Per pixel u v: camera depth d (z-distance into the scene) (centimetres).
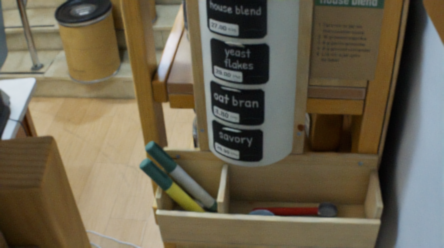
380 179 79.5
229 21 53.2
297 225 65.2
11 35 328.8
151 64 64.5
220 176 72.3
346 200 72.7
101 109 308.8
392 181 70.9
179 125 293.2
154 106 67.1
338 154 67.8
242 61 55.9
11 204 19.5
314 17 56.0
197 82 62.5
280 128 63.0
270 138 63.2
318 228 65.1
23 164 20.1
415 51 60.0
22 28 323.5
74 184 259.3
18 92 179.3
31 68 315.9
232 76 57.5
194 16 56.8
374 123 64.5
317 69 60.3
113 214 242.5
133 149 278.8
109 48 293.1
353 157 67.4
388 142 74.8
